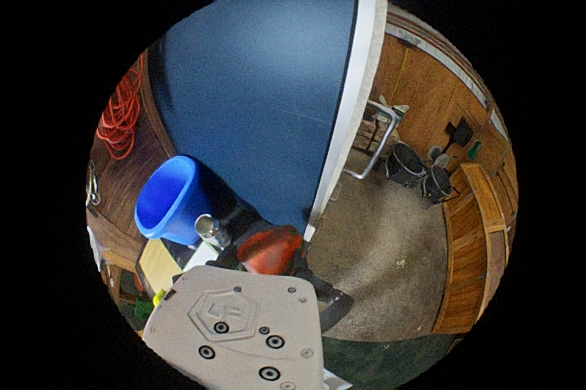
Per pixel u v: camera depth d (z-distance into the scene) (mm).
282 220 328
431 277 929
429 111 1414
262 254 130
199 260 293
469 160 1197
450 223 1245
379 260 1124
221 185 349
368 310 829
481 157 751
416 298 813
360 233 1291
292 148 138
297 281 76
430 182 1275
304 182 175
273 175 193
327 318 61
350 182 1678
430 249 1157
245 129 142
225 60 68
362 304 873
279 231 156
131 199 194
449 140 1455
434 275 935
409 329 575
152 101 143
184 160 281
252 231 372
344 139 106
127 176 160
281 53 59
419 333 473
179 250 296
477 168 797
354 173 179
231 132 155
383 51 993
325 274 1050
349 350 566
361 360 447
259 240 142
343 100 79
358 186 1652
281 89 88
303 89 82
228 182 302
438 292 769
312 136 116
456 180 1292
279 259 133
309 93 83
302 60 61
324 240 1234
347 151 114
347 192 1581
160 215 286
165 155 312
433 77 788
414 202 1588
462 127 928
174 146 323
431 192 1256
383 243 1230
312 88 79
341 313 64
